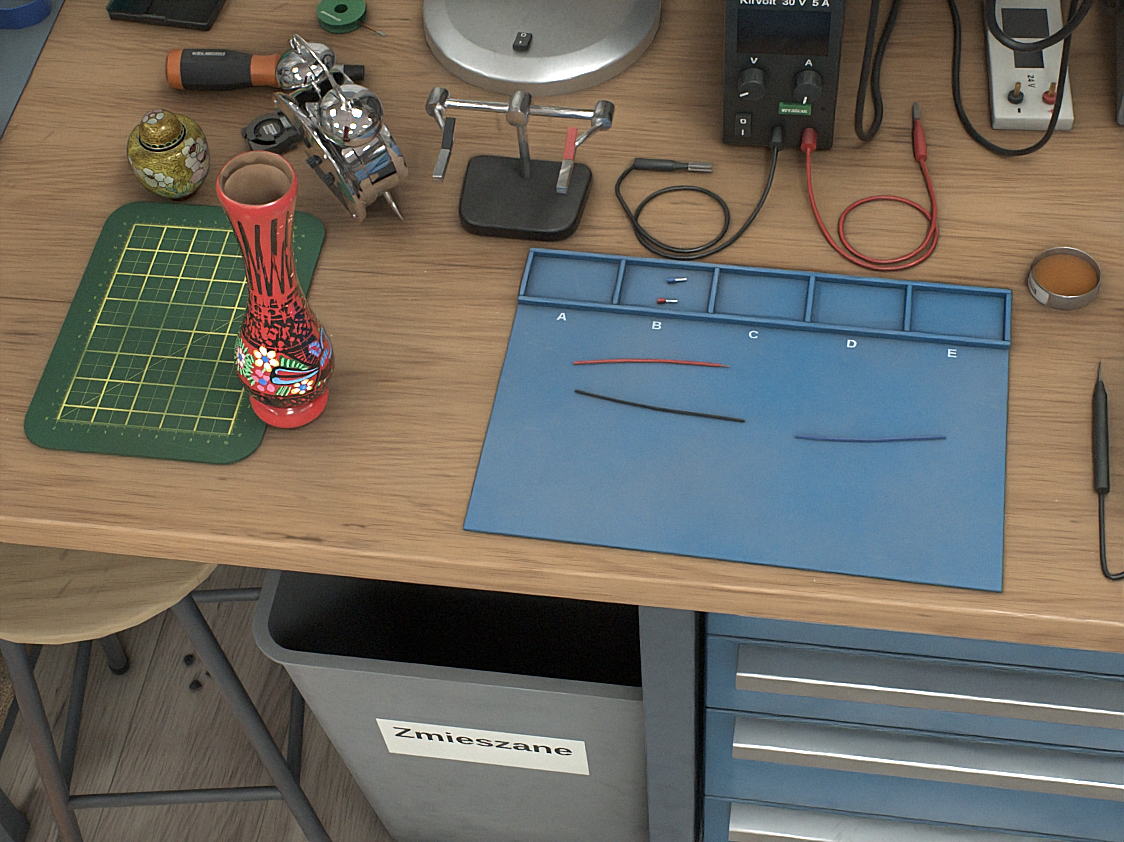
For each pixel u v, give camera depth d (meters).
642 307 1.244
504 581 1.148
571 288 1.267
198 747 2.062
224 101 1.420
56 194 1.370
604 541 1.134
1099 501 1.126
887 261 1.260
